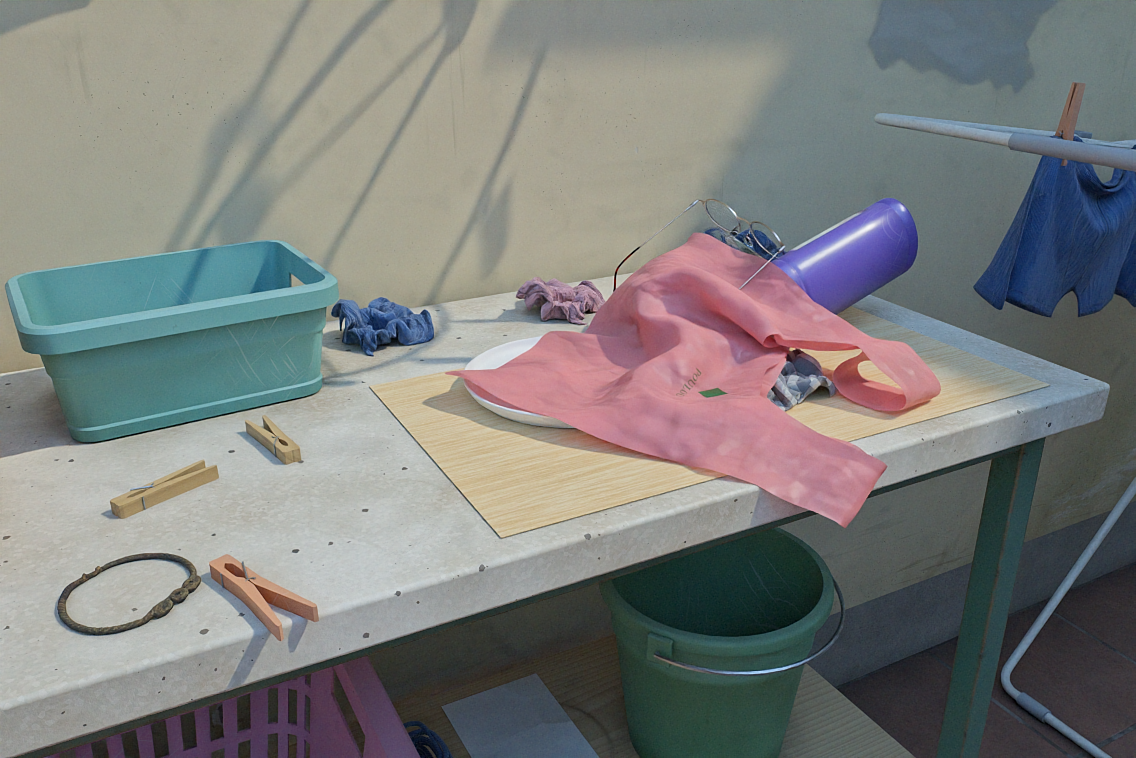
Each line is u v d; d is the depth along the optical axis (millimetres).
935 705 1619
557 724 1128
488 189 1041
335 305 935
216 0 856
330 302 781
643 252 1164
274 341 777
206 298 882
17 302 733
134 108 856
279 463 706
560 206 1089
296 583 567
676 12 1073
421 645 1211
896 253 945
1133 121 1512
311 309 771
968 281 1460
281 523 629
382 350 916
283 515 638
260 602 533
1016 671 1697
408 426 760
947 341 934
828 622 1589
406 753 791
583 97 1056
